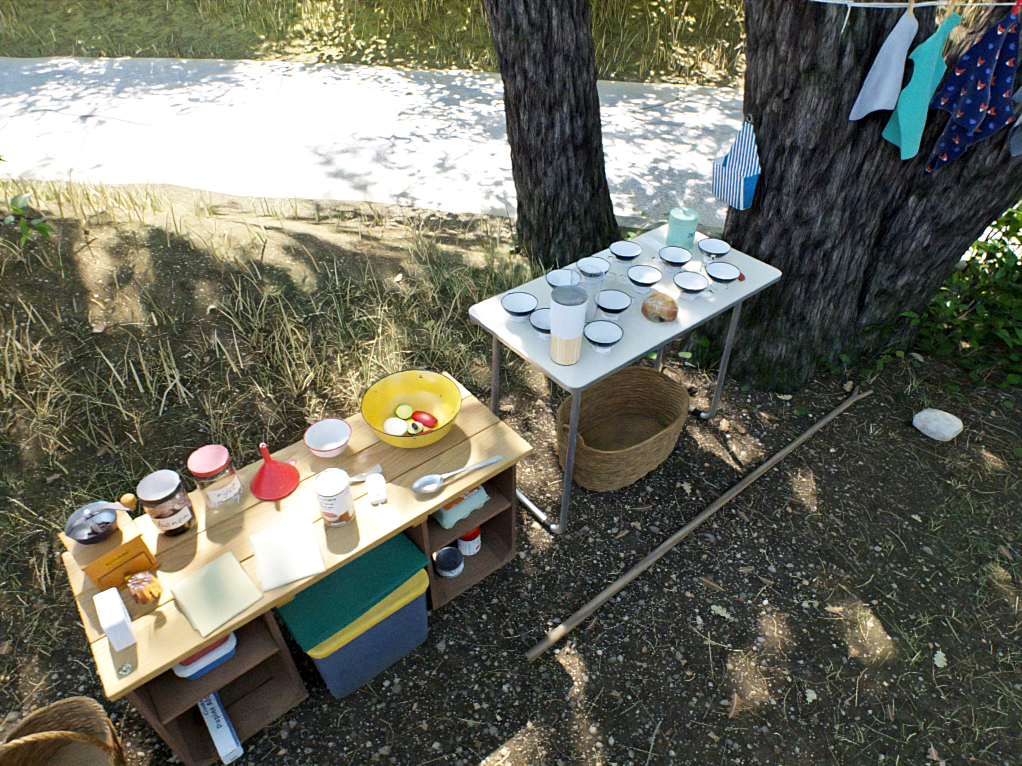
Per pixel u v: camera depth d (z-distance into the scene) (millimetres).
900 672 1713
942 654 1745
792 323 2487
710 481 2235
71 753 1525
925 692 1671
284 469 1498
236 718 1588
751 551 2014
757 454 2336
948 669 1711
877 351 2782
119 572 1274
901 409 2525
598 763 1541
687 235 2056
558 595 1891
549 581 1927
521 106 2800
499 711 1634
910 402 2560
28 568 1812
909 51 1943
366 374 2438
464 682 1690
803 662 1734
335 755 1548
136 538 1267
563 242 3065
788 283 2407
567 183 2944
